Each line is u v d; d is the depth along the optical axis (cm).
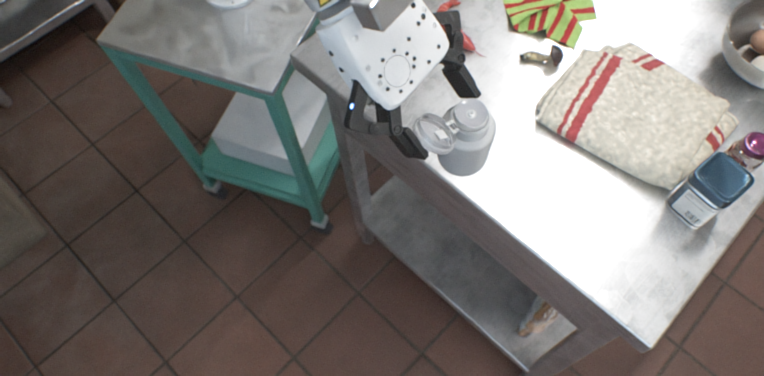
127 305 165.4
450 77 59.2
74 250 173.3
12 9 190.0
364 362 157.0
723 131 84.5
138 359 158.6
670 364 155.5
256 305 164.7
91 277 169.4
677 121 83.4
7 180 184.2
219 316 163.5
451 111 59.4
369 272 168.4
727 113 86.0
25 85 200.9
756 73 83.8
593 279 76.4
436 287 145.7
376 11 42.0
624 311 74.5
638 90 86.0
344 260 170.2
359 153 123.0
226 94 197.8
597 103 84.9
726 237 78.7
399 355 157.7
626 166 81.4
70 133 191.7
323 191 158.2
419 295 165.1
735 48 84.7
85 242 174.3
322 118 159.0
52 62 205.2
